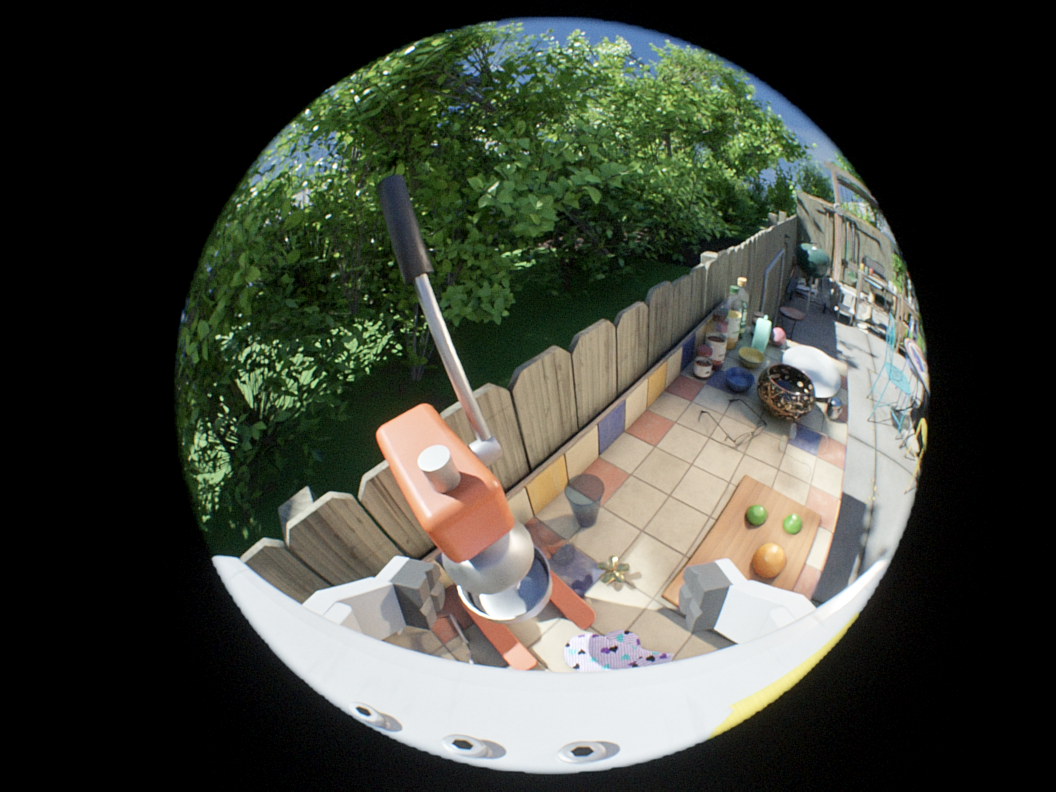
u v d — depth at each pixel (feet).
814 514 1.616
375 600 0.217
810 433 2.279
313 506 1.090
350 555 1.268
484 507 0.733
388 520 1.401
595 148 6.456
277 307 4.911
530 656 1.297
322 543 1.130
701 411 2.756
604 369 2.327
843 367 2.942
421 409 0.999
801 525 1.558
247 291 3.915
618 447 2.562
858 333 9.153
